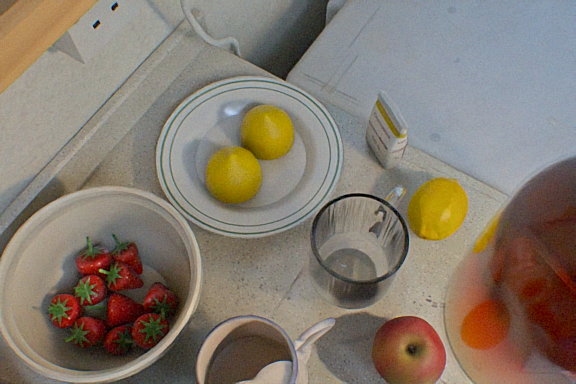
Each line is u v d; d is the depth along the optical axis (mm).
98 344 526
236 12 738
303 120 623
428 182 561
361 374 523
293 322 543
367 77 727
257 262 569
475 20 768
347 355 531
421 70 732
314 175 594
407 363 472
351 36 755
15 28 159
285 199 587
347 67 733
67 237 526
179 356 529
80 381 433
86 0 178
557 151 682
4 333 447
